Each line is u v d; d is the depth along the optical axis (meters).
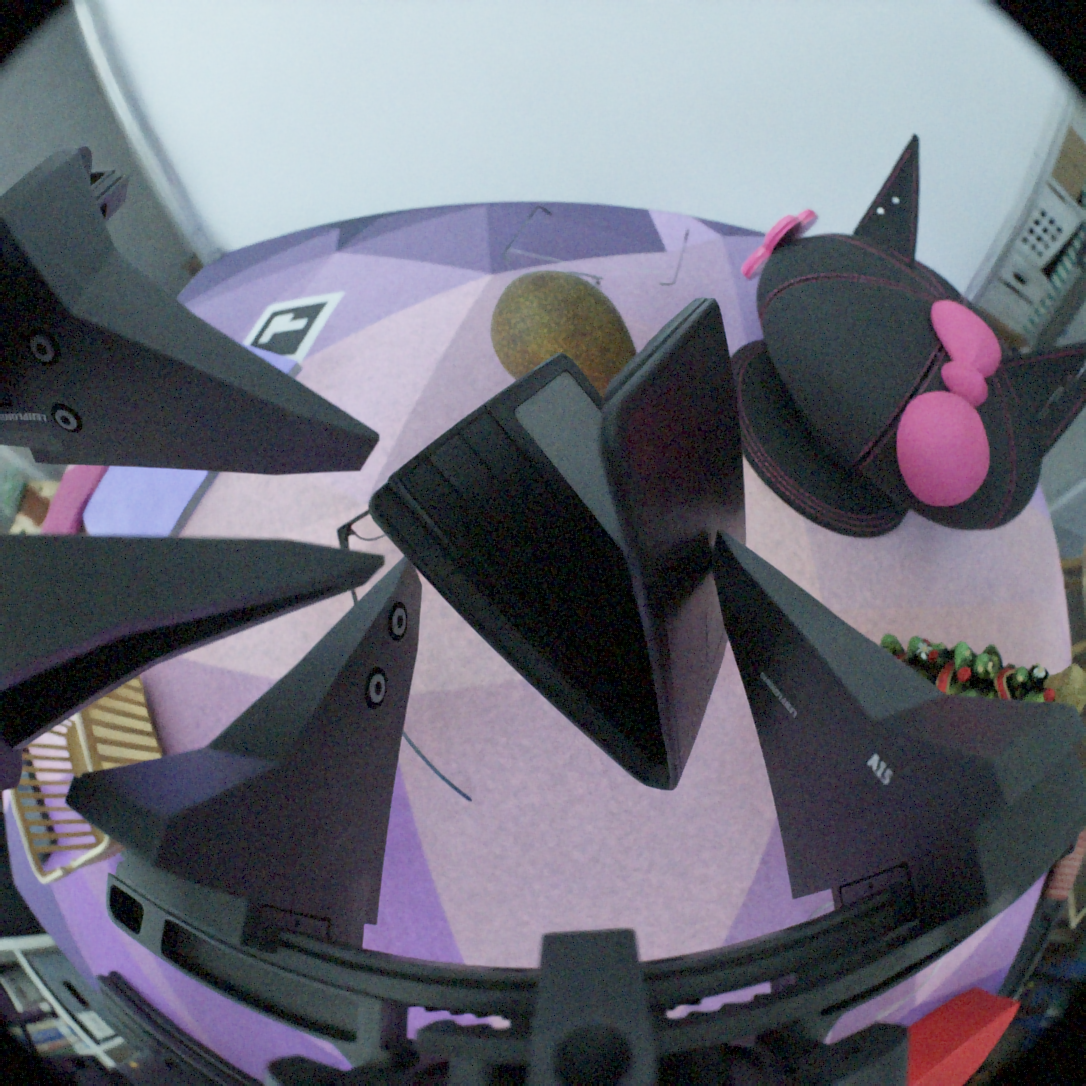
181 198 0.329
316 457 0.068
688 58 0.187
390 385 0.281
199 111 0.213
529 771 0.186
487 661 0.207
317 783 0.056
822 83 0.156
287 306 0.344
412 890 0.164
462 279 0.325
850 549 0.212
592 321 0.203
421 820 0.179
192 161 0.282
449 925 0.155
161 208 1.035
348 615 0.079
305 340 0.315
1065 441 0.543
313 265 0.372
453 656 0.210
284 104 0.244
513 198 0.382
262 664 0.213
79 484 0.290
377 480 0.252
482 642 0.211
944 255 0.253
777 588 0.071
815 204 0.289
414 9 0.158
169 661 0.216
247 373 0.051
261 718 0.056
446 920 0.156
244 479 0.264
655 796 0.176
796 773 0.062
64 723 0.198
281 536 0.243
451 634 0.214
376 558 0.060
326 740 0.060
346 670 0.067
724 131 0.252
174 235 1.190
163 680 0.212
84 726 0.124
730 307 0.293
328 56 0.196
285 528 0.245
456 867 0.168
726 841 0.162
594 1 0.147
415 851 0.172
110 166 0.631
